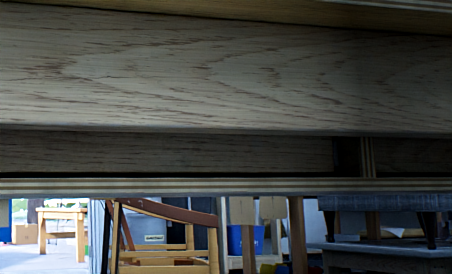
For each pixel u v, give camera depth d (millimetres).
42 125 497
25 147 552
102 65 513
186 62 535
